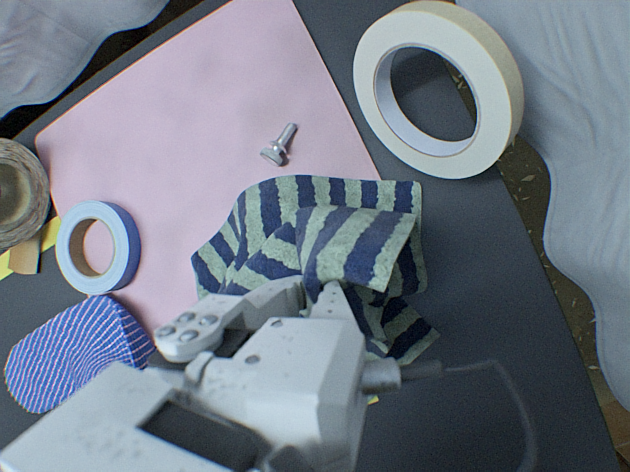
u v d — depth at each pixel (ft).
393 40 0.657
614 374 0.781
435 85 0.900
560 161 0.787
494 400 0.897
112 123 1.056
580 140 0.673
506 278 0.884
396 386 0.356
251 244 0.820
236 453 0.257
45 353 1.132
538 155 3.468
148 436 0.242
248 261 0.783
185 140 1.012
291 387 0.281
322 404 0.268
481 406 0.903
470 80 0.602
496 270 0.888
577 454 0.860
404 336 0.921
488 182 0.885
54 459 0.207
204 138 1.002
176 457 0.233
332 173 0.940
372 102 0.823
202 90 0.999
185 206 1.018
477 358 0.902
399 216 0.673
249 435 0.275
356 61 0.765
